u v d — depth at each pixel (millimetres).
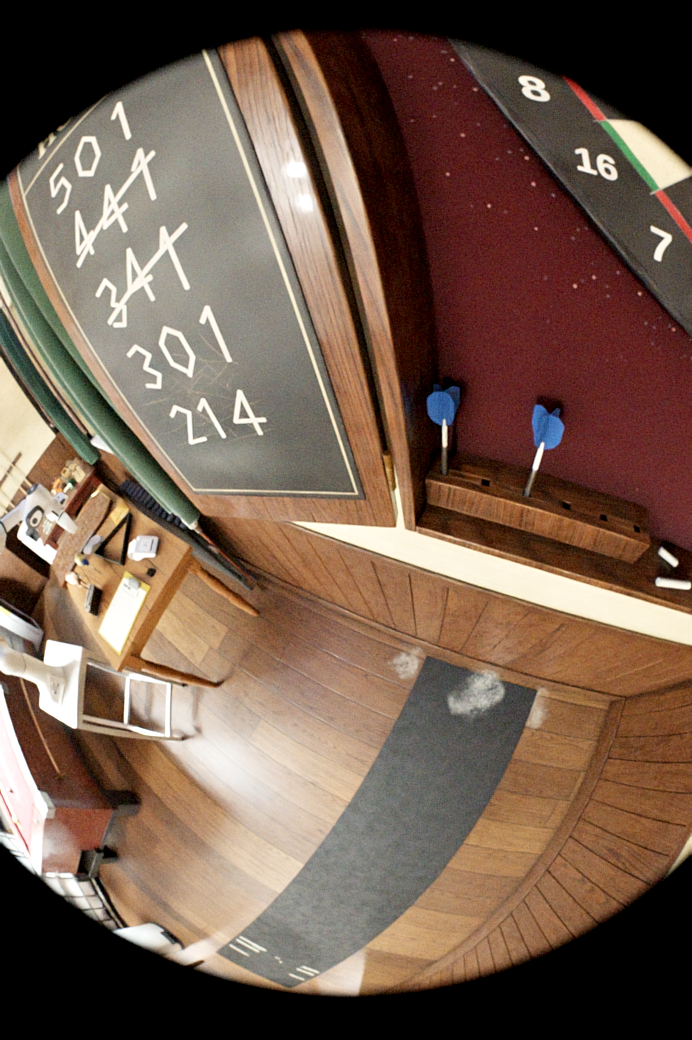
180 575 1151
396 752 1127
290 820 967
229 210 115
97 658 957
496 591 611
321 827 931
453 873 638
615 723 798
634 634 448
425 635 1215
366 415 247
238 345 206
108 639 929
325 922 481
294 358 211
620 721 777
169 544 1151
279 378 229
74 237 102
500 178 102
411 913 489
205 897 545
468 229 151
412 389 239
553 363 206
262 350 208
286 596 1731
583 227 100
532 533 318
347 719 1272
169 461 357
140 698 1465
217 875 696
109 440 638
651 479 218
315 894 639
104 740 1268
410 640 1382
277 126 65
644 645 474
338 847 844
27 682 1051
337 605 1493
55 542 1643
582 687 955
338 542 773
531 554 305
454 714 1177
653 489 223
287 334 194
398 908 528
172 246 134
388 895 603
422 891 591
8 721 577
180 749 1247
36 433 2186
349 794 1033
